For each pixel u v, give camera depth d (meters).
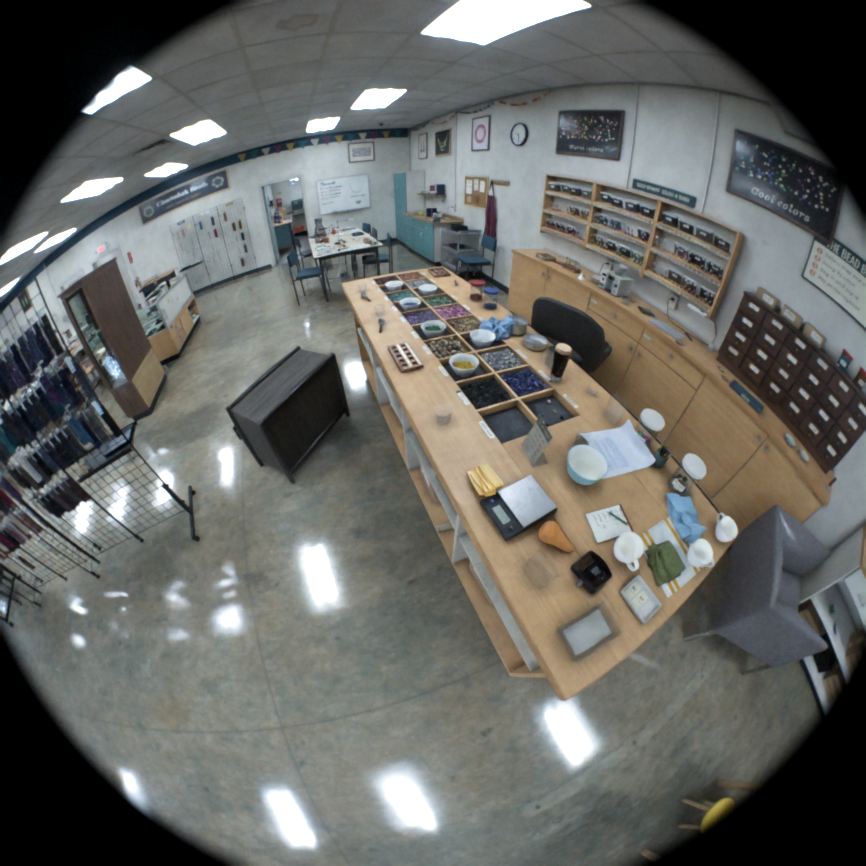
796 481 1.011
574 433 1.138
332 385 2.172
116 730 0.532
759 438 1.256
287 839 0.440
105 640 0.964
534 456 1.027
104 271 1.599
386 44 1.013
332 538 1.769
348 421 2.454
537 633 0.662
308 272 3.932
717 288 1.547
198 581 1.467
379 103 2.706
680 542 0.795
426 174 5.091
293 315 3.925
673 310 2.037
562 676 0.575
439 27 0.798
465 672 1.253
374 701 1.133
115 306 1.882
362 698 1.140
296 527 1.805
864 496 0.602
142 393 2.406
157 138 1.301
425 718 1.081
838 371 0.705
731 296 1.465
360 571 1.634
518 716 1.069
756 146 0.610
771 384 1.238
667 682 1.044
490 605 1.399
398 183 5.491
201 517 1.790
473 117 3.060
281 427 1.790
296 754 0.865
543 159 2.525
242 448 2.247
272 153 4.135
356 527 1.827
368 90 2.096
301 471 2.109
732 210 1.117
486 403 1.272
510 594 0.741
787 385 1.114
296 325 3.691
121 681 0.817
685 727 0.804
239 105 1.525
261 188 4.625
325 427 2.245
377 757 0.915
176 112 1.008
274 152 4.137
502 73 1.579
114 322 1.885
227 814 0.451
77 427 0.890
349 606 1.487
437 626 1.428
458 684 1.209
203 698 0.963
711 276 1.488
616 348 2.330
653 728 0.868
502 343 1.616
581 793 0.688
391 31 0.822
